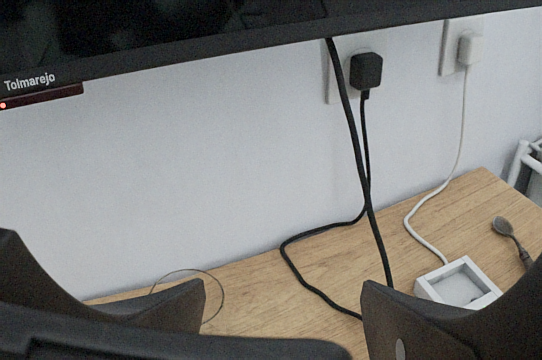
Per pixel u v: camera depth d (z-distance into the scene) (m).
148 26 0.238
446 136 0.640
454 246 0.532
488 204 0.601
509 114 0.701
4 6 0.201
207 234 0.524
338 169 0.568
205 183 0.491
